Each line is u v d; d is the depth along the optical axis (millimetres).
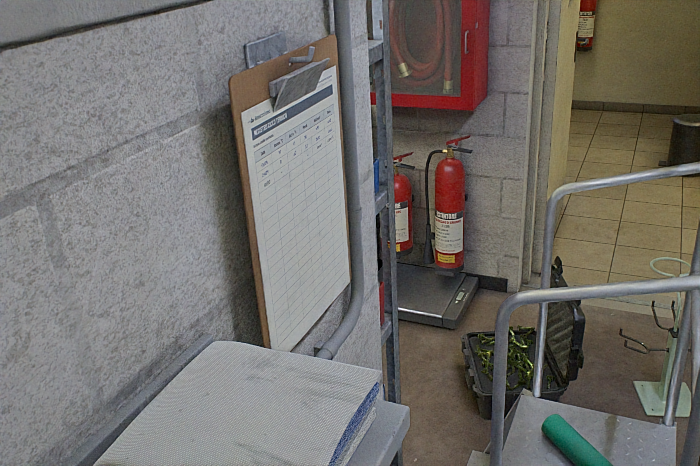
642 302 3236
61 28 472
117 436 571
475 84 2809
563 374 2515
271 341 756
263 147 687
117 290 565
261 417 538
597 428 1792
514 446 1750
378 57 1363
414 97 2912
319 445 507
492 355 2721
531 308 3250
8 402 479
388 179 1495
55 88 481
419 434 2522
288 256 767
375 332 1160
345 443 525
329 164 833
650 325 3069
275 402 554
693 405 1152
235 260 726
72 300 521
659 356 2862
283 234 749
